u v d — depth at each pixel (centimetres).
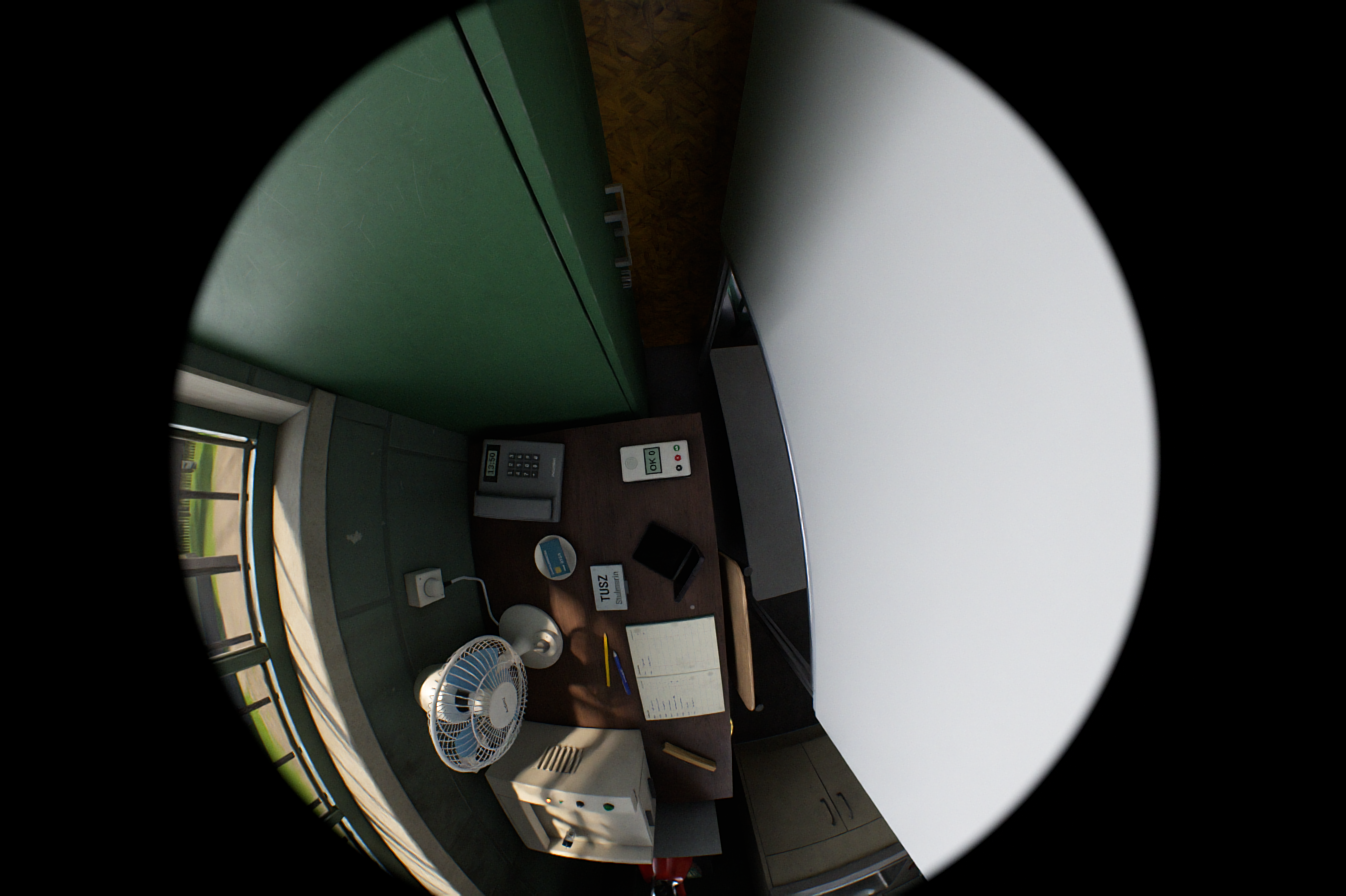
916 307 14.8
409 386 29.4
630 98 27.1
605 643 50.8
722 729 46.9
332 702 12.9
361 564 26.0
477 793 26.3
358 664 19.7
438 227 10.8
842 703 28.5
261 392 12.1
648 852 25.8
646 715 47.5
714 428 134.2
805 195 21.9
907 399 18.4
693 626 50.8
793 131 17.5
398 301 15.3
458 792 22.7
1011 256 6.0
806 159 18.5
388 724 19.3
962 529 13.6
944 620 14.4
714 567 53.4
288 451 18.3
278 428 19.1
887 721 18.3
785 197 25.6
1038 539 7.3
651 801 37.7
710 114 31.2
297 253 6.2
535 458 53.8
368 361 20.8
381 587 28.6
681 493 55.9
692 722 47.6
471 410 43.7
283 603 14.9
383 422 33.7
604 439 58.0
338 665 15.9
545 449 55.0
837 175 16.1
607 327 28.4
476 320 21.5
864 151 11.7
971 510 12.8
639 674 49.3
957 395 13.2
